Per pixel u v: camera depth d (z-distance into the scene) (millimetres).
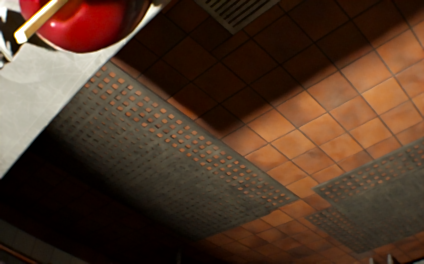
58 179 2225
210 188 2095
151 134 1814
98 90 1636
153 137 1829
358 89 1487
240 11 1294
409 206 2060
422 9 1182
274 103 1597
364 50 1347
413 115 1551
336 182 1956
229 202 2182
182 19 1343
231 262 2826
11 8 306
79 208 2463
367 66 1399
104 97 1671
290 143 1769
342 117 1611
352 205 2096
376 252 2533
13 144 456
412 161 1767
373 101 1523
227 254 2723
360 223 2235
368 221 2212
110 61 1518
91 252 2908
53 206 2497
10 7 305
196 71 1514
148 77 1562
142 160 1973
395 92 1472
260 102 1601
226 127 1734
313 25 1301
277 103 1595
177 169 1997
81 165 2072
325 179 1946
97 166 2061
